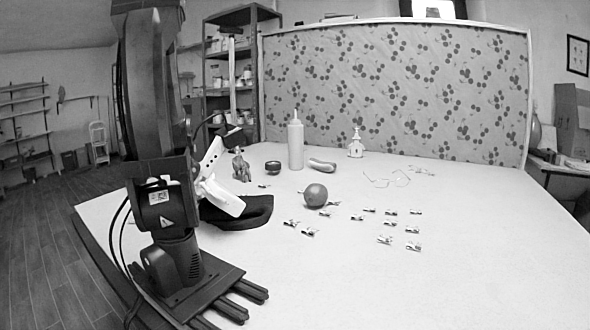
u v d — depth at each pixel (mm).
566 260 239
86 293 939
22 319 542
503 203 528
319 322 273
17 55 2106
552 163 760
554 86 986
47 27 1872
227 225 522
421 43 924
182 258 283
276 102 1370
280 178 835
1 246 979
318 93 1235
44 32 1974
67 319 701
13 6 1044
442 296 282
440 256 377
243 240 474
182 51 2535
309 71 1233
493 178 722
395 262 383
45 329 571
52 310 705
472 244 389
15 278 770
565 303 162
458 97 900
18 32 1556
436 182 737
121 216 533
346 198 663
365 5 1644
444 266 348
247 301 312
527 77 693
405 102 1031
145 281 289
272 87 1360
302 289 339
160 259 262
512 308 208
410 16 1685
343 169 914
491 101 820
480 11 1249
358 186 744
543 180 1204
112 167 3554
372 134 1150
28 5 1186
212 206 596
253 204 634
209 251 431
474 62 823
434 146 1008
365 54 1070
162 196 270
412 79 992
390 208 588
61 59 3003
